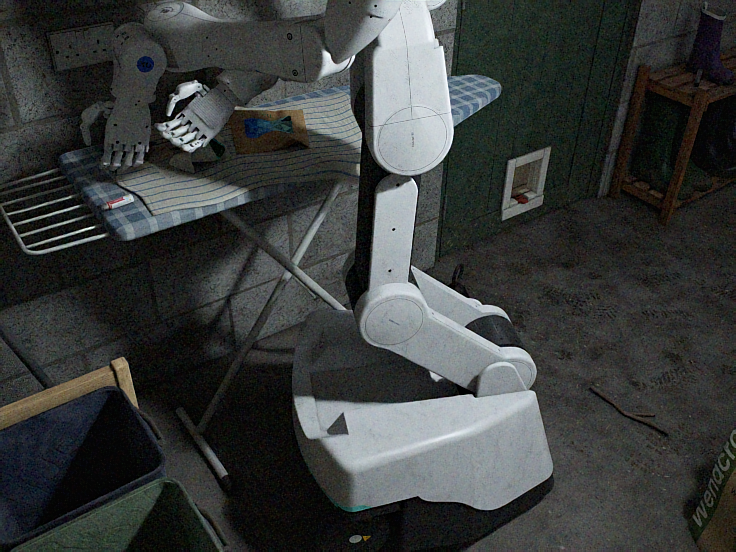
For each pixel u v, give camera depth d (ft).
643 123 10.279
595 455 6.721
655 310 8.487
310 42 3.515
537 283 8.867
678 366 7.720
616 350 7.907
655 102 9.766
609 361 7.762
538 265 9.176
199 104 4.620
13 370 6.290
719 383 7.522
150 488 4.086
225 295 7.290
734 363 7.774
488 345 5.443
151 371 7.212
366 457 5.082
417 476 5.286
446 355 5.363
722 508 5.639
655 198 10.087
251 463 6.565
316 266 7.847
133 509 4.086
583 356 7.818
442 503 5.514
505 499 5.785
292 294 7.842
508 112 8.625
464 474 5.435
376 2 3.284
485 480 5.562
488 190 9.137
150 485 4.083
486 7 7.566
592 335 8.101
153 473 4.147
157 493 4.138
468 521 5.659
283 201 7.134
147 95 4.137
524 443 5.690
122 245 6.319
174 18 3.953
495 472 5.600
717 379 7.570
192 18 3.946
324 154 5.242
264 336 7.908
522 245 9.536
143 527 4.203
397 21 3.921
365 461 5.064
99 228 6.108
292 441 6.783
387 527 5.607
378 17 3.353
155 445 4.310
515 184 10.873
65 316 6.332
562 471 6.565
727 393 7.406
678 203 9.917
